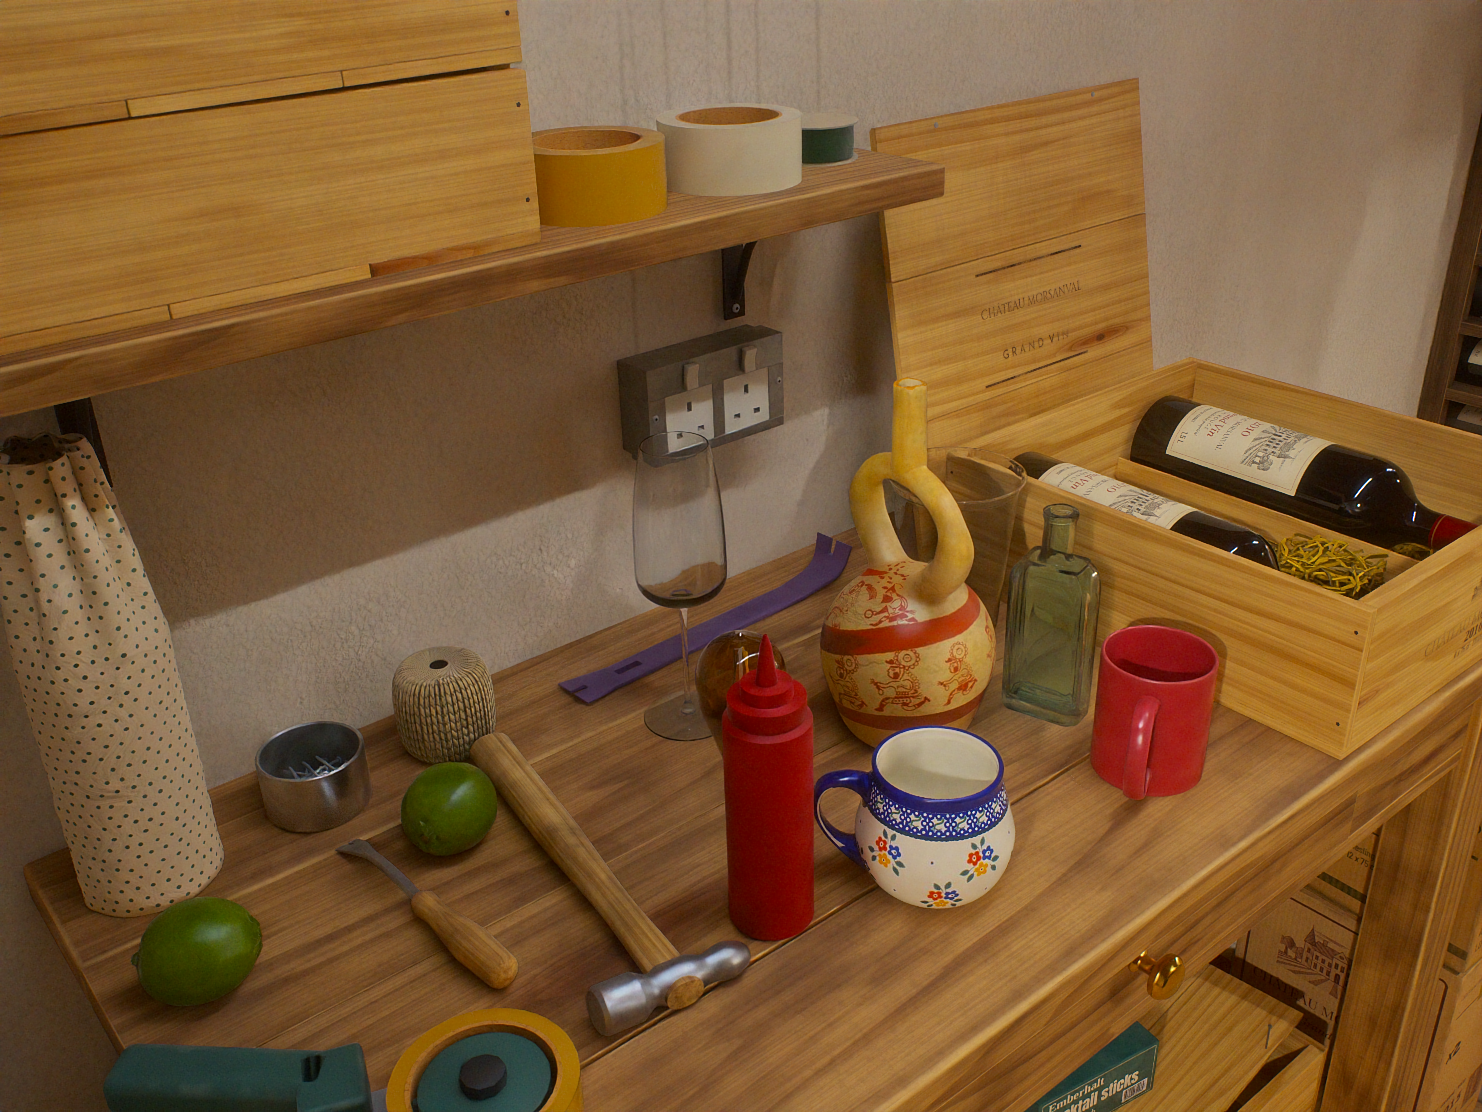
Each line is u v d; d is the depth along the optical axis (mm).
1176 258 1628
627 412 1168
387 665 1115
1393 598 993
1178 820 977
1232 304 1739
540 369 1112
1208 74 1546
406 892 911
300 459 1006
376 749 1081
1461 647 1114
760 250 1217
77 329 749
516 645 1192
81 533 813
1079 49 1395
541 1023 753
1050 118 1339
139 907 914
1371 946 1430
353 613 1078
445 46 830
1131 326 1469
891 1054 795
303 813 980
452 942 860
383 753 1076
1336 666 1012
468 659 1060
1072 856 945
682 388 1153
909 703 1003
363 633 1090
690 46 1100
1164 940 1000
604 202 943
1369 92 1776
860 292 1314
